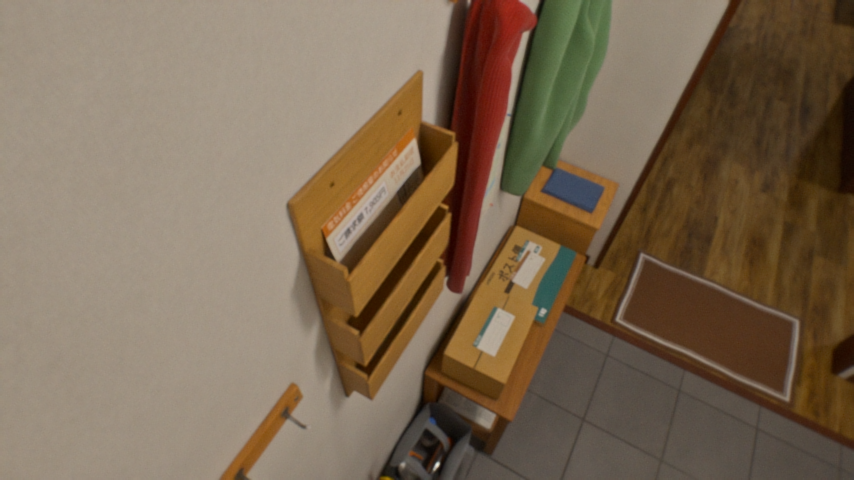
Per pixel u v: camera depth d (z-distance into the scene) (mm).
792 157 2824
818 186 2690
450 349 1428
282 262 533
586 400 1935
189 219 383
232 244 443
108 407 387
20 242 273
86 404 365
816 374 2029
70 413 355
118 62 280
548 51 1010
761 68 3357
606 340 2093
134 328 378
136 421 424
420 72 628
